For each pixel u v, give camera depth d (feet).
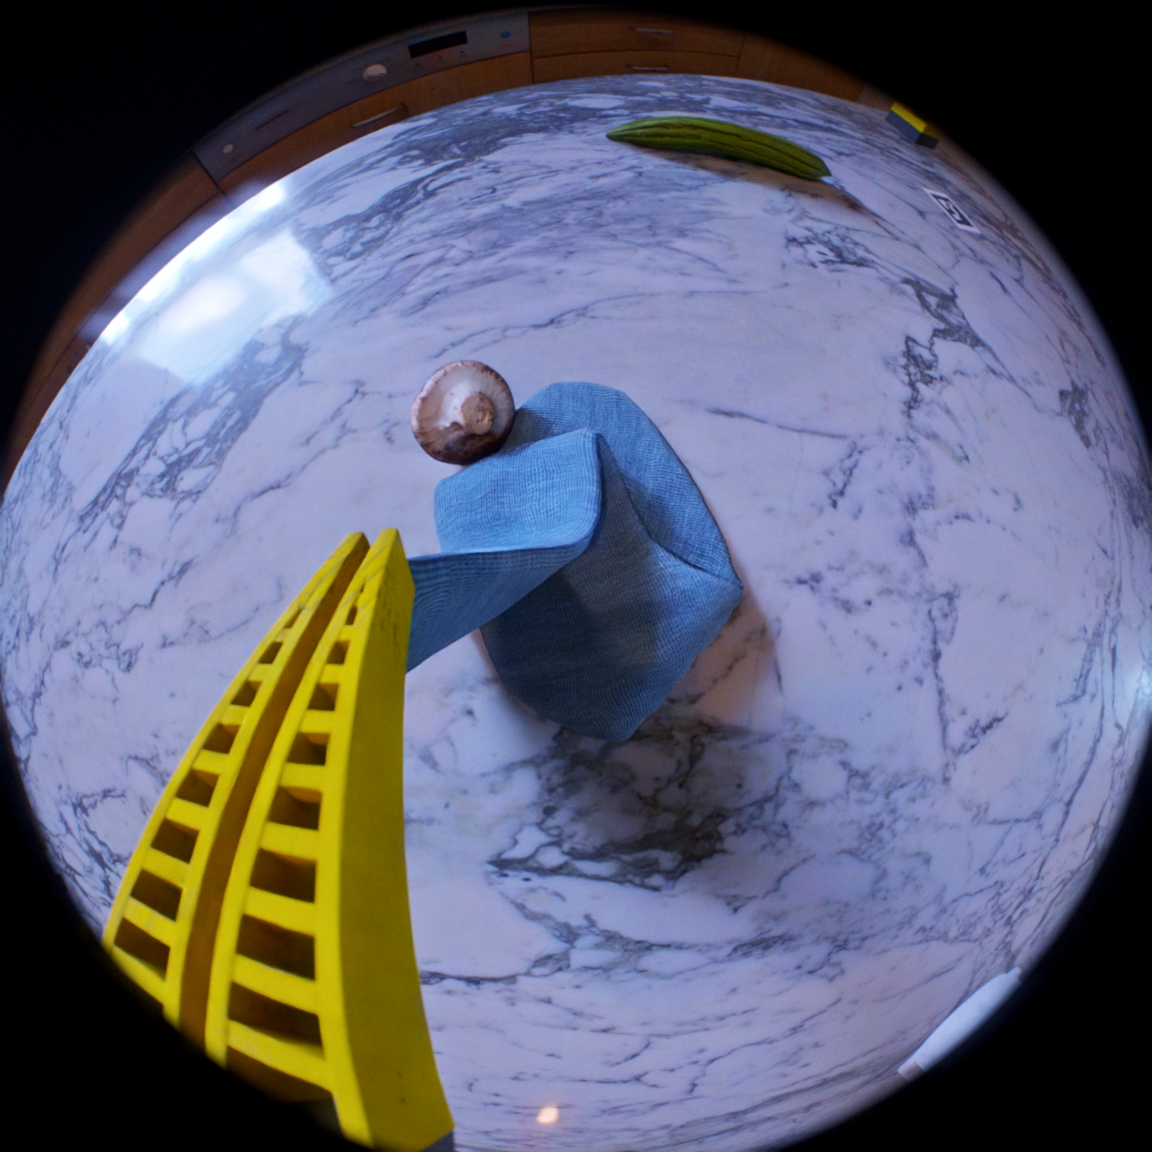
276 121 0.940
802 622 0.691
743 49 1.186
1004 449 0.721
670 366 0.721
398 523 0.700
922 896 0.647
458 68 1.157
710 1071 0.612
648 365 0.721
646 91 0.816
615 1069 0.616
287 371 0.724
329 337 0.729
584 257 0.740
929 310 0.747
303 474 0.707
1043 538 0.706
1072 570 0.701
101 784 0.653
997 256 0.791
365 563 0.280
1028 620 0.691
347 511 0.702
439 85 1.251
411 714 0.679
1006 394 0.734
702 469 0.708
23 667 0.669
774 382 0.721
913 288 0.751
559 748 0.677
